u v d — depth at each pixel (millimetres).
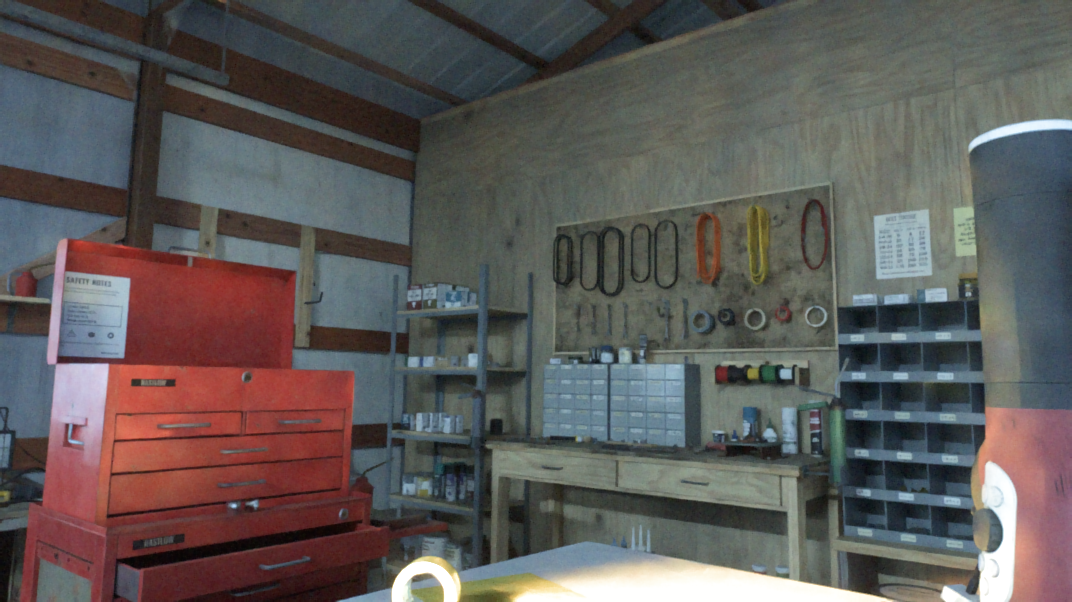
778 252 3465
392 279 5068
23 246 3400
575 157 4335
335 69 4822
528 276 4407
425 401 4923
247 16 4245
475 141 4888
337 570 1950
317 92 4609
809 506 3276
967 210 3005
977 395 2774
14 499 2712
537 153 4528
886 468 2851
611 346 3886
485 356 4071
